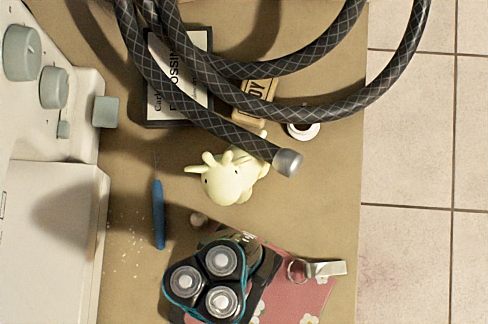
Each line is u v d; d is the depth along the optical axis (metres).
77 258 0.649
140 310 0.714
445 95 1.532
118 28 0.764
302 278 0.717
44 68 0.593
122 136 0.744
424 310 1.457
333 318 0.711
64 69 0.601
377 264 1.473
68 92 0.617
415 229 1.485
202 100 0.731
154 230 0.720
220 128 0.671
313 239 0.725
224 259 0.528
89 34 0.763
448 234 1.482
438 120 1.523
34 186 0.660
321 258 0.721
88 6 0.769
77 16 0.767
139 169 0.738
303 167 0.737
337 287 0.716
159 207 0.721
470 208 1.491
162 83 0.694
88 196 0.658
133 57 0.701
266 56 0.757
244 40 0.761
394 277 1.469
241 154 0.670
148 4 0.708
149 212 0.731
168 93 0.692
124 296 0.717
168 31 0.703
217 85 0.701
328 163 0.738
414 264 1.473
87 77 0.703
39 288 0.645
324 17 0.764
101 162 0.740
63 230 0.653
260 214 0.729
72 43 0.762
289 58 0.703
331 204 0.730
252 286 0.686
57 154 0.661
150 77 0.697
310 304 0.713
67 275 0.646
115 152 0.742
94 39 0.762
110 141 0.744
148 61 0.698
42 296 0.643
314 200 0.731
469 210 1.492
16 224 0.655
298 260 0.720
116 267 0.722
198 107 0.683
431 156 1.510
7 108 0.522
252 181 0.676
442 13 1.563
